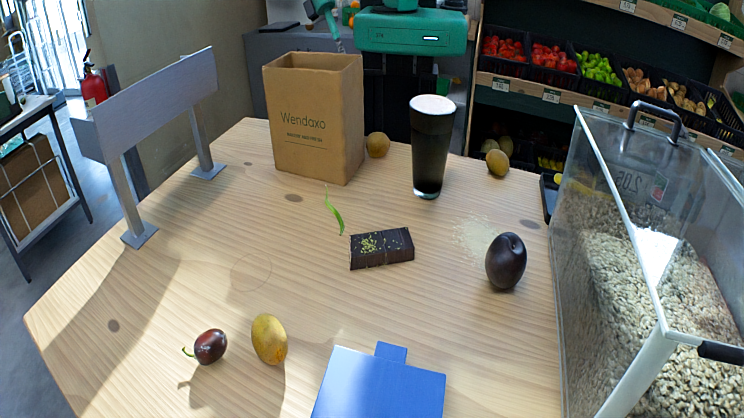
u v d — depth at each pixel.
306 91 0.591
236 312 0.433
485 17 2.169
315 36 2.185
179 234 0.559
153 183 1.892
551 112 1.711
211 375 0.361
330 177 0.659
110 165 0.472
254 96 2.676
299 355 0.386
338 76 0.550
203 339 0.359
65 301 0.430
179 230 0.567
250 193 0.648
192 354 0.363
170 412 0.322
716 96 1.463
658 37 1.639
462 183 0.650
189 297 0.451
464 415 0.322
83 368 0.346
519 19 2.069
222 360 0.377
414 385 0.235
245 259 0.510
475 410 0.325
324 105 0.589
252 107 2.756
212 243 0.539
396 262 0.495
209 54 0.598
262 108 2.699
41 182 1.673
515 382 0.343
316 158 0.653
